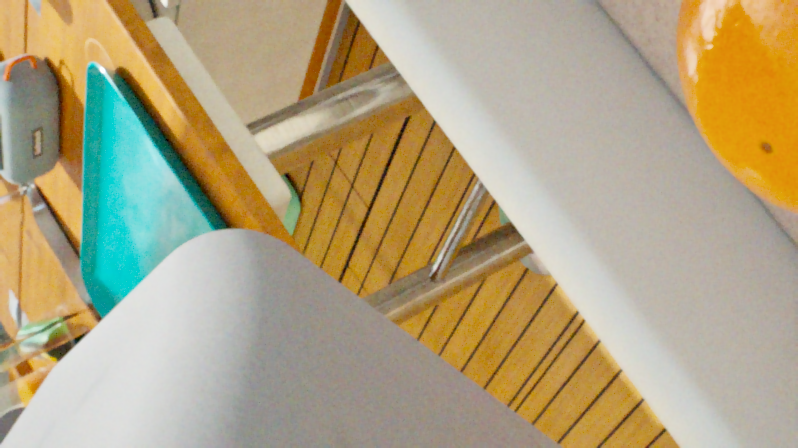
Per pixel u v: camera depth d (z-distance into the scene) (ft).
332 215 9.303
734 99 0.948
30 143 4.824
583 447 7.878
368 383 0.184
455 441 0.192
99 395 0.191
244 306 0.188
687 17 0.989
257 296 0.193
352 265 9.363
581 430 7.821
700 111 0.992
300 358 0.173
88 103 4.389
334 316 0.205
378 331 0.226
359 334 0.207
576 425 7.844
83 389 0.208
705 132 1.003
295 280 0.211
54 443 0.192
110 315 0.251
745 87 0.937
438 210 8.132
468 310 8.321
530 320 7.792
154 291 0.227
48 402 0.229
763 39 0.918
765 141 0.946
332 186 9.128
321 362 0.177
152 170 4.297
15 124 4.708
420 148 8.013
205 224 4.113
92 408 0.188
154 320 0.203
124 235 4.786
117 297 5.155
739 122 0.956
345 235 9.265
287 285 0.205
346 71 8.354
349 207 9.051
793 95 0.913
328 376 0.174
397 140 8.192
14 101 4.633
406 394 0.194
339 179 9.005
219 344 0.173
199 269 0.216
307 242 9.803
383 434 0.171
